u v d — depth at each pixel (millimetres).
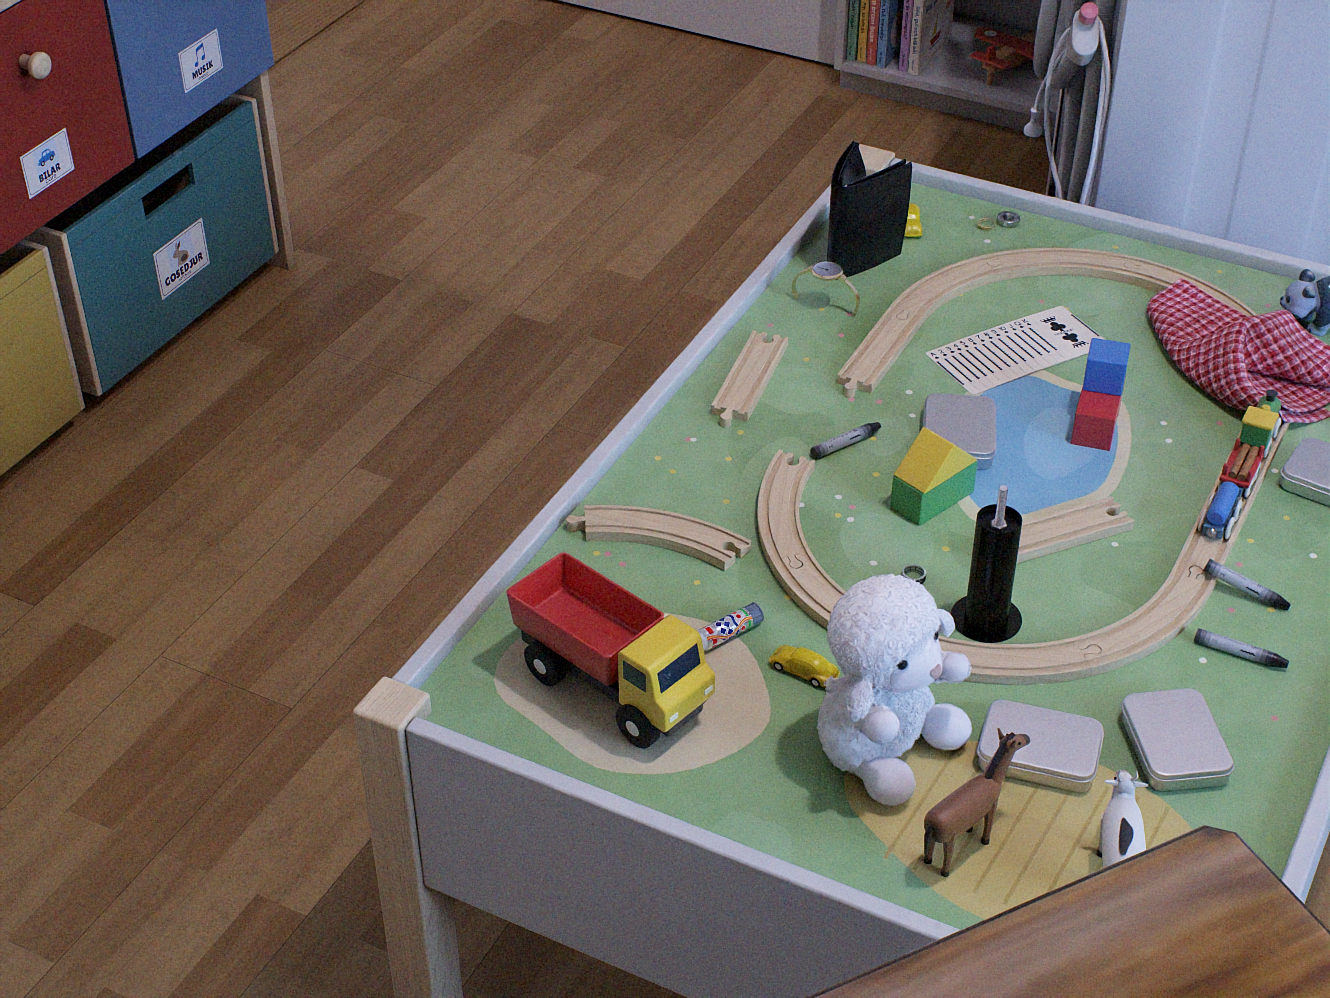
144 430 2814
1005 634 1820
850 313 2223
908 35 3451
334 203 3285
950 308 2230
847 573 1888
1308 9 2270
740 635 1822
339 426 2821
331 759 2329
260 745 2347
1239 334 2081
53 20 2478
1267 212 2439
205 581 2569
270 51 2893
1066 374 2134
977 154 3407
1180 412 2082
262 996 2073
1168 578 1864
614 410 2849
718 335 2172
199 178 2863
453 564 2594
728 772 1693
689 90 3583
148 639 2486
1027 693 1765
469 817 1740
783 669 1781
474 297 3072
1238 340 2077
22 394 2659
